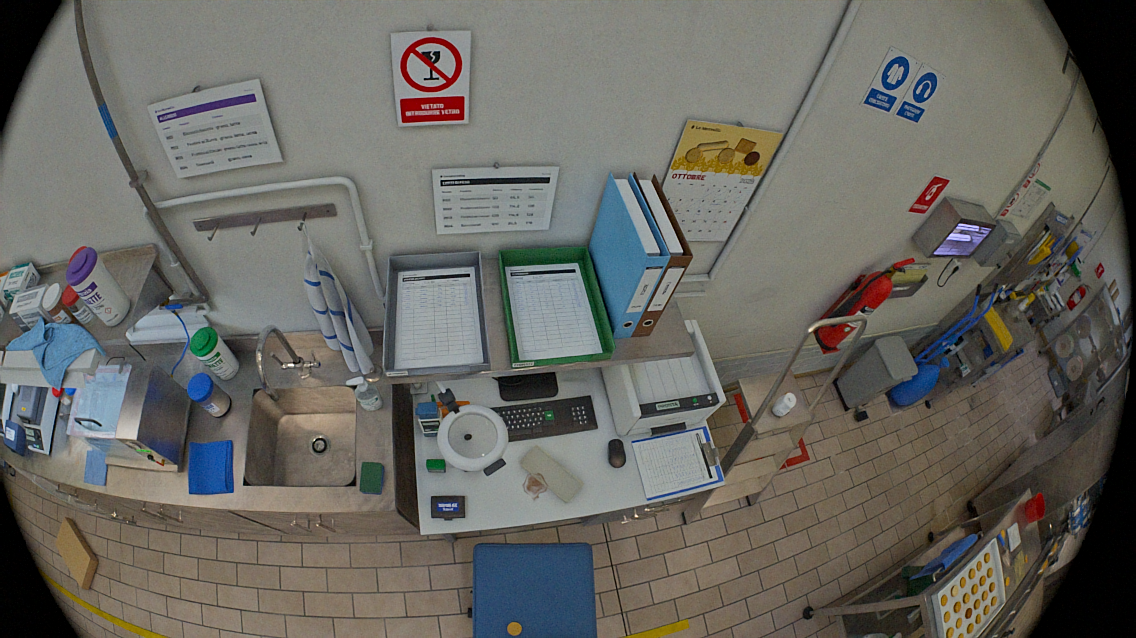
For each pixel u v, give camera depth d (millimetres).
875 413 2611
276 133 779
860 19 731
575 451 1502
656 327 1178
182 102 631
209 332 1175
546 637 1324
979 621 932
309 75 699
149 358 1258
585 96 871
